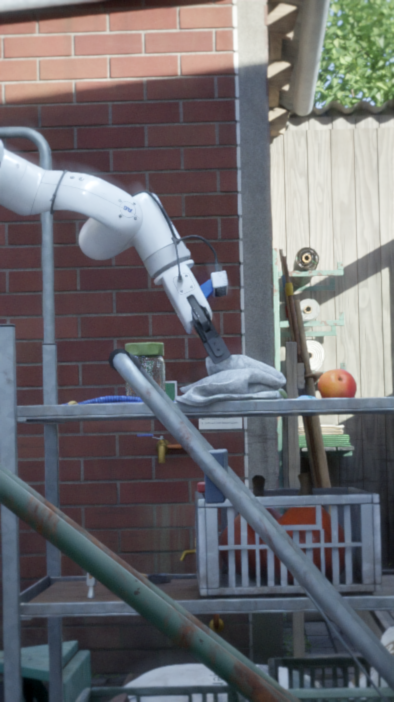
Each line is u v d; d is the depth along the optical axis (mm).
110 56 5946
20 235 5922
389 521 10312
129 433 5880
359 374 10365
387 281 10382
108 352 5891
